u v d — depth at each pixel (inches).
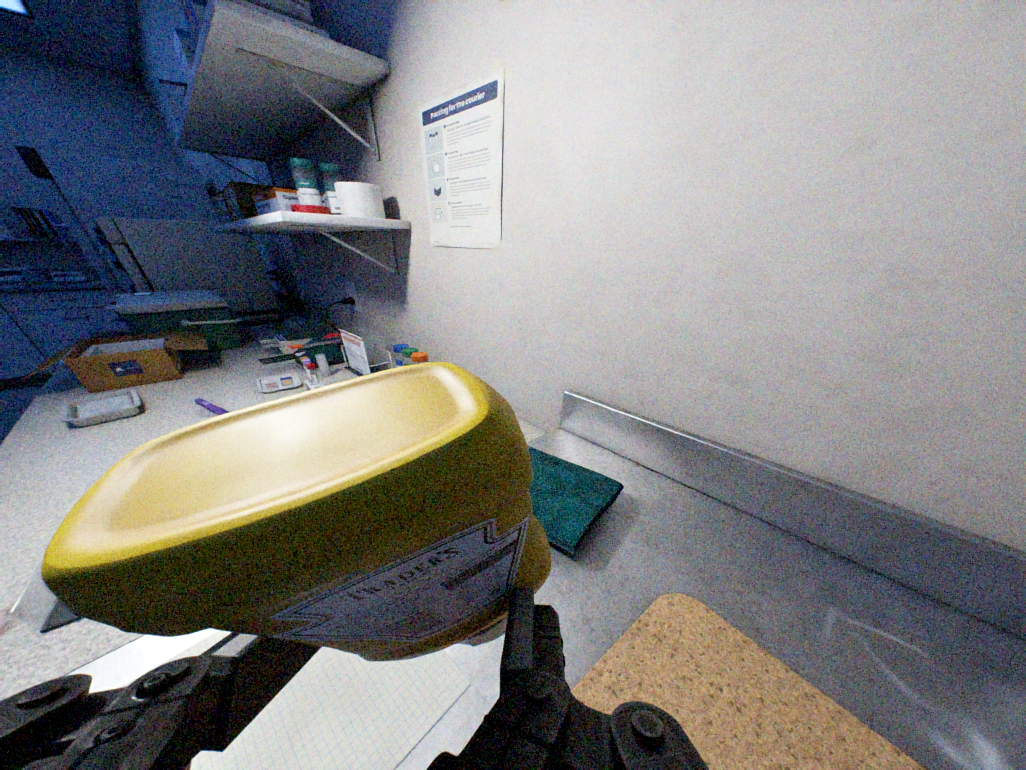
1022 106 7.92
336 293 47.63
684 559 13.53
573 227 17.39
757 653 10.28
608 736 2.27
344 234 37.99
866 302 10.95
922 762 8.22
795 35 9.89
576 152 15.80
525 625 3.30
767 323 13.06
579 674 9.78
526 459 2.53
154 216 76.48
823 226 10.98
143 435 23.51
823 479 13.74
